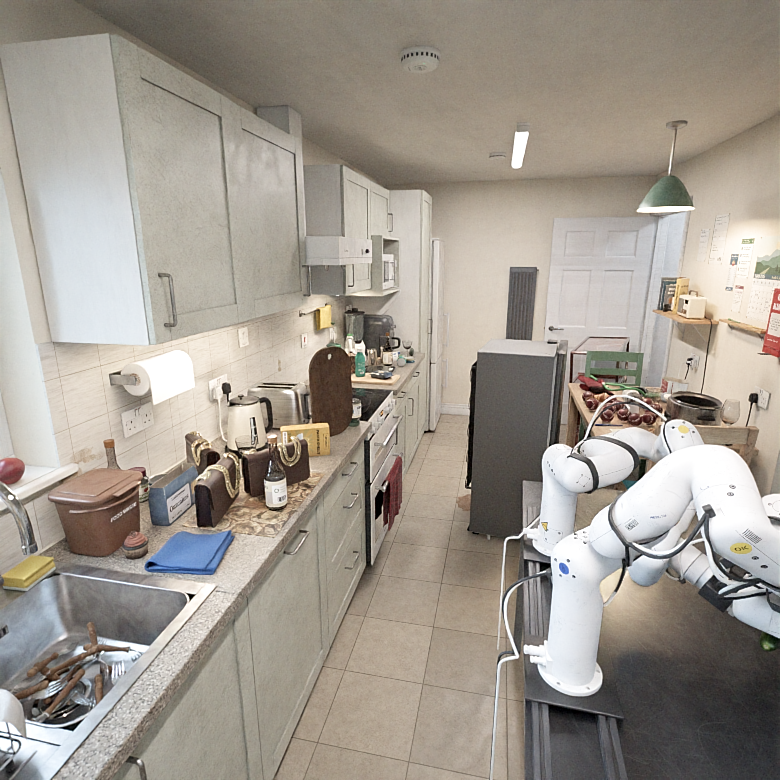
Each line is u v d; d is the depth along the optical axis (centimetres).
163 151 128.9
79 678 110.7
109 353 156.2
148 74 121.1
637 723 96.7
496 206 481.5
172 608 120.9
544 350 279.8
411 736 180.7
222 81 202.1
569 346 488.8
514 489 290.3
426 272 424.6
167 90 128.3
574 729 95.5
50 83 116.8
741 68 189.3
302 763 171.2
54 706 105.1
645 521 80.8
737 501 70.7
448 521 326.2
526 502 182.8
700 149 336.1
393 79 200.3
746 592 90.3
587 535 96.3
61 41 113.7
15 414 139.3
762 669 109.1
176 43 165.7
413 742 178.5
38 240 128.4
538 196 471.5
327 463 193.1
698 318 312.2
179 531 145.9
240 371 237.4
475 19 149.3
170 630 106.9
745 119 261.3
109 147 117.8
